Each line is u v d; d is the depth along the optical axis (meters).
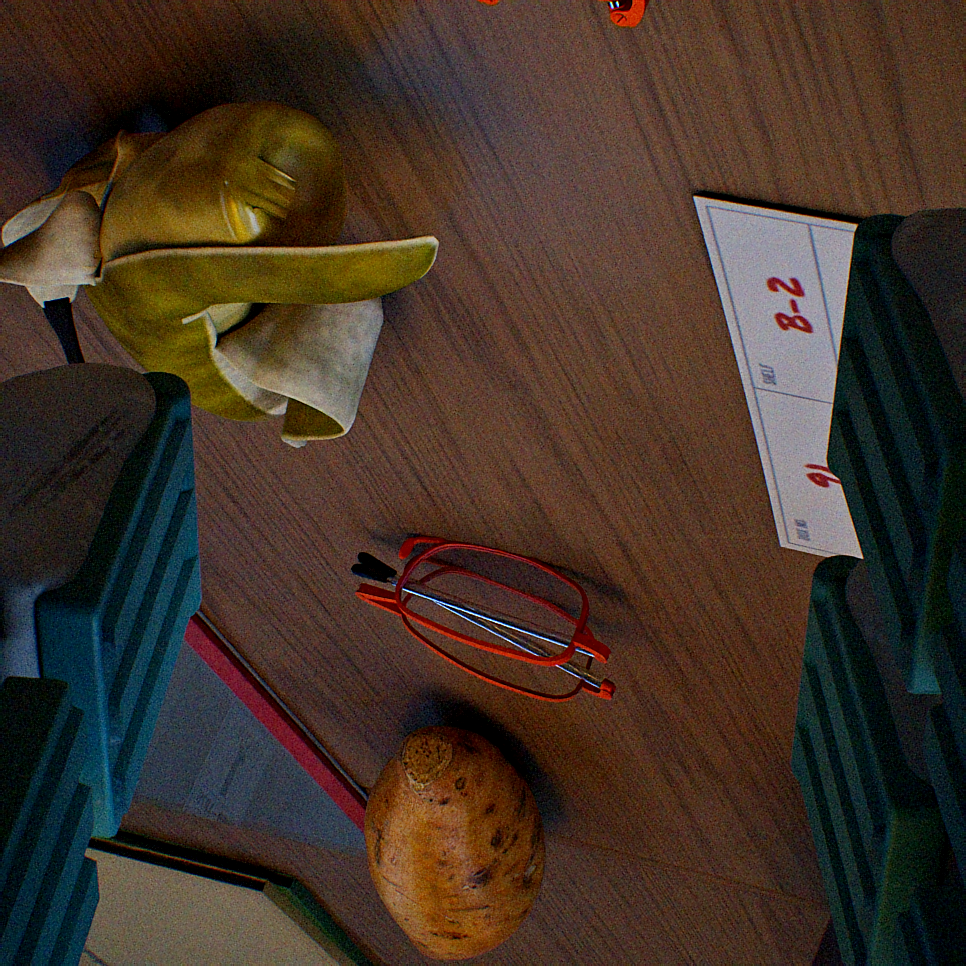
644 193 0.442
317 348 0.486
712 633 0.603
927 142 0.398
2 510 0.145
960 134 0.393
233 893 0.973
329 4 0.427
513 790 0.717
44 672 0.141
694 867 0.766
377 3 0.422
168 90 0.473
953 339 0.138
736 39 0.393
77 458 0.149
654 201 0.443
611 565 0.590
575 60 0.414
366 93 0.448
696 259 0.455
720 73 0.402
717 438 0.513
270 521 0.647
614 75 0.414
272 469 0.616
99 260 0.466
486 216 0.469
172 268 0.431
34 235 0.469
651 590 0.594
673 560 0.574
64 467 0.148
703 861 0.757
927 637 0.138
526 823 0.726
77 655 0.140
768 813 0.699
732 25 0.390
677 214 0.444
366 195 0.480
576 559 0.594
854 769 0.152
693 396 0.501
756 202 0.431
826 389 0.478
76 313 0.578
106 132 0.497
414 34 0.426
